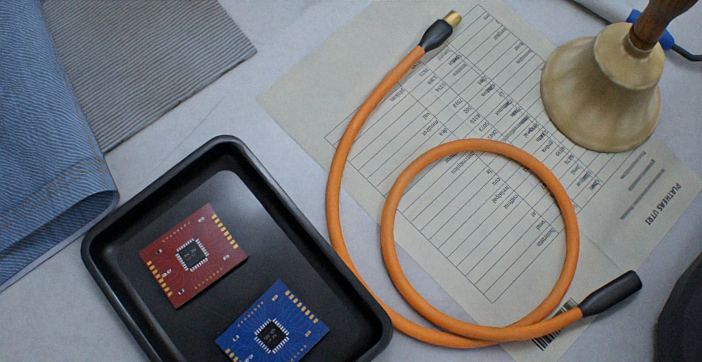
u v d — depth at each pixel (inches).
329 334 14.39
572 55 15.85
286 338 14.20
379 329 14.07
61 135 14.92
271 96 16.42
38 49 15.73
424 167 15.57
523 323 14.20
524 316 14.55
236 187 15.55
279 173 15.76
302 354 14.08
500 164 15.76
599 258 14.96
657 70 14.17
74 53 16.79
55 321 14.59
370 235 15.23
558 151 15.86
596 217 15.29
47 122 15.04
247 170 15.50
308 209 15.45
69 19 17.15
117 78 16.52
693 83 16.49
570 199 15.45
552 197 15.47
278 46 16.90
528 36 16.94
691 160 15.76
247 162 15.21
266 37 17.00
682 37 16.96
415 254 15.06
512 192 15.53
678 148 15.87
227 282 14.80
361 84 16.50
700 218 15.25
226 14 17.10
